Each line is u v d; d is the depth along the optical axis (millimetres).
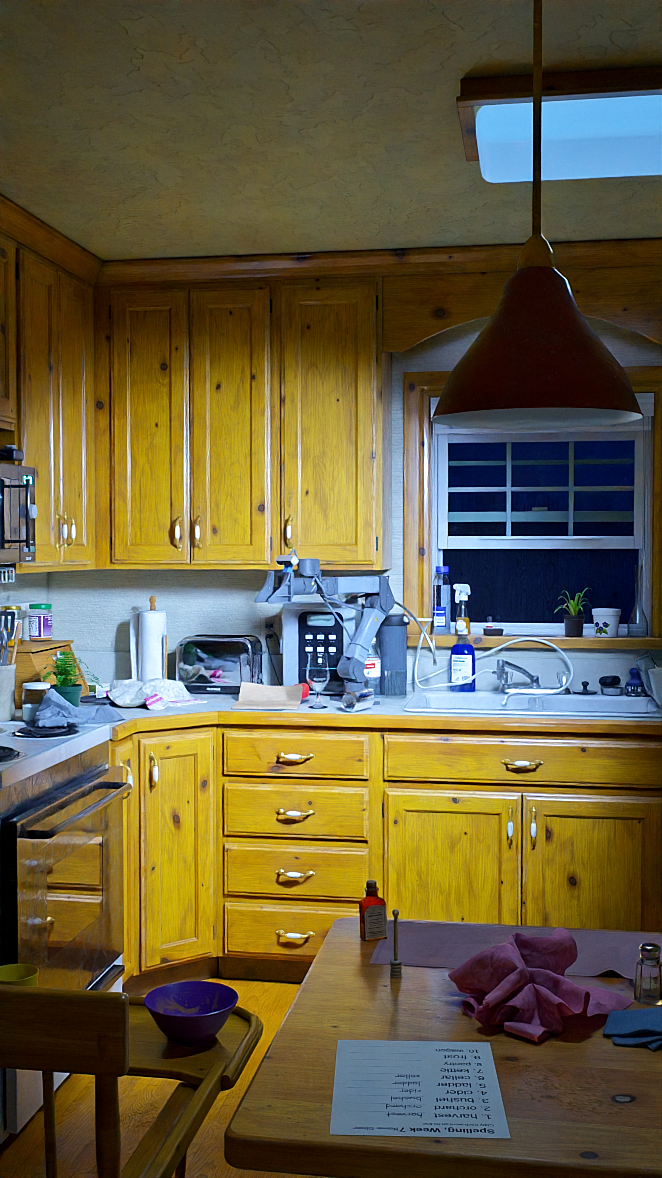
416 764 3846
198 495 4244
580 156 2714
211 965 4076
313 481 4183
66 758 3260
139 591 4636
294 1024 1790
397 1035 1750
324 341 4159
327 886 3908
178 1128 1439
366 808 3884
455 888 3848
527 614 4524
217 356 4224
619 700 4214
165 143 3003
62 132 2922
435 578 4415
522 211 3619
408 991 1922
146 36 2370
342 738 3887
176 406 4246
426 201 3512
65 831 3153
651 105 2547
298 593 3984
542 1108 1523
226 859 3968
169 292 4238
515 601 4530
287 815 3890
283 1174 2808
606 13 2268
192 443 4247
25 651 3989
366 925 2159
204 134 2937
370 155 3096
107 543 4327
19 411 3669
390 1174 1421
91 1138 2979
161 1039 1734
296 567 4215
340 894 3902
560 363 1636
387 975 1993
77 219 3705
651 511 4333
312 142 2996
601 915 3774
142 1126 3040
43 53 2451
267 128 2895
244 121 2847
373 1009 1848
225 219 3706
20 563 3685
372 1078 1608
